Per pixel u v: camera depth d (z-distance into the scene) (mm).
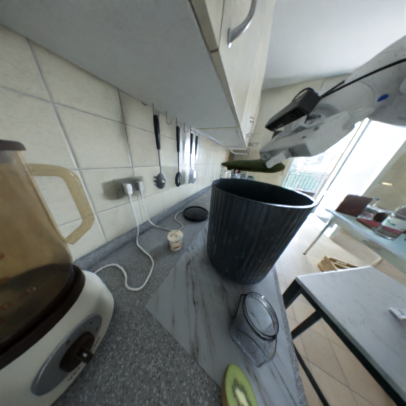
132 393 162
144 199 489
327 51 1380
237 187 410
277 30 1209
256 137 1489
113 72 240
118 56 198
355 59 1448
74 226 296
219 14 149
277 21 1133
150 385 169
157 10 130
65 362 140
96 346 188
